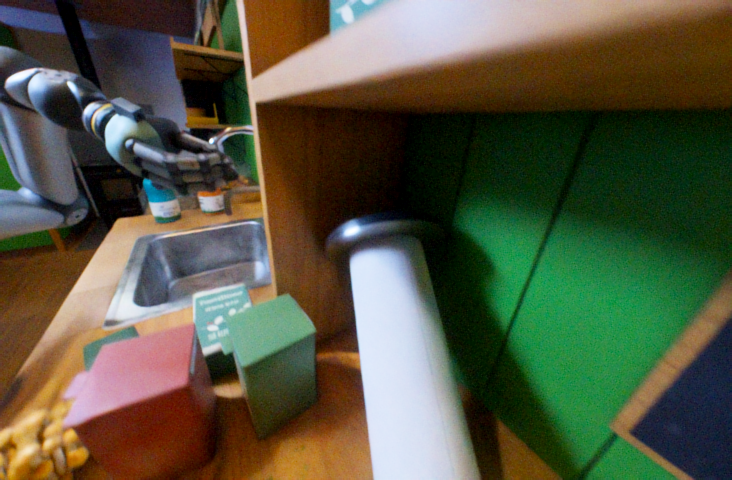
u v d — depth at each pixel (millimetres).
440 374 243
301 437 312
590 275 225
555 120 225
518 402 309
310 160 314
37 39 2508
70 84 318
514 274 283
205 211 1005
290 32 252
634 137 187
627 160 192
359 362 413
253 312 318
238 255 976
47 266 2200
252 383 263
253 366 255
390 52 87
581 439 257
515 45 56
